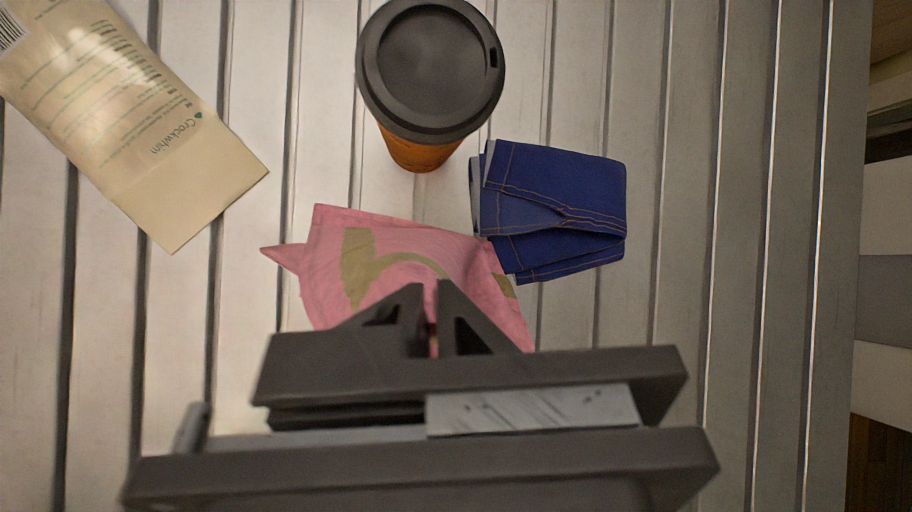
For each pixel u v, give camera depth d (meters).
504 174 0.379
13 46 0.314
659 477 0.078
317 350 0.095
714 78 0.438
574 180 0.381
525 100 0.403
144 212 0.358
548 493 0.076
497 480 0.077
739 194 0.429
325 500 0.078
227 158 0.367
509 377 0.088
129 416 0.367
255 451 0.081
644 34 0.416
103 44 0.324
